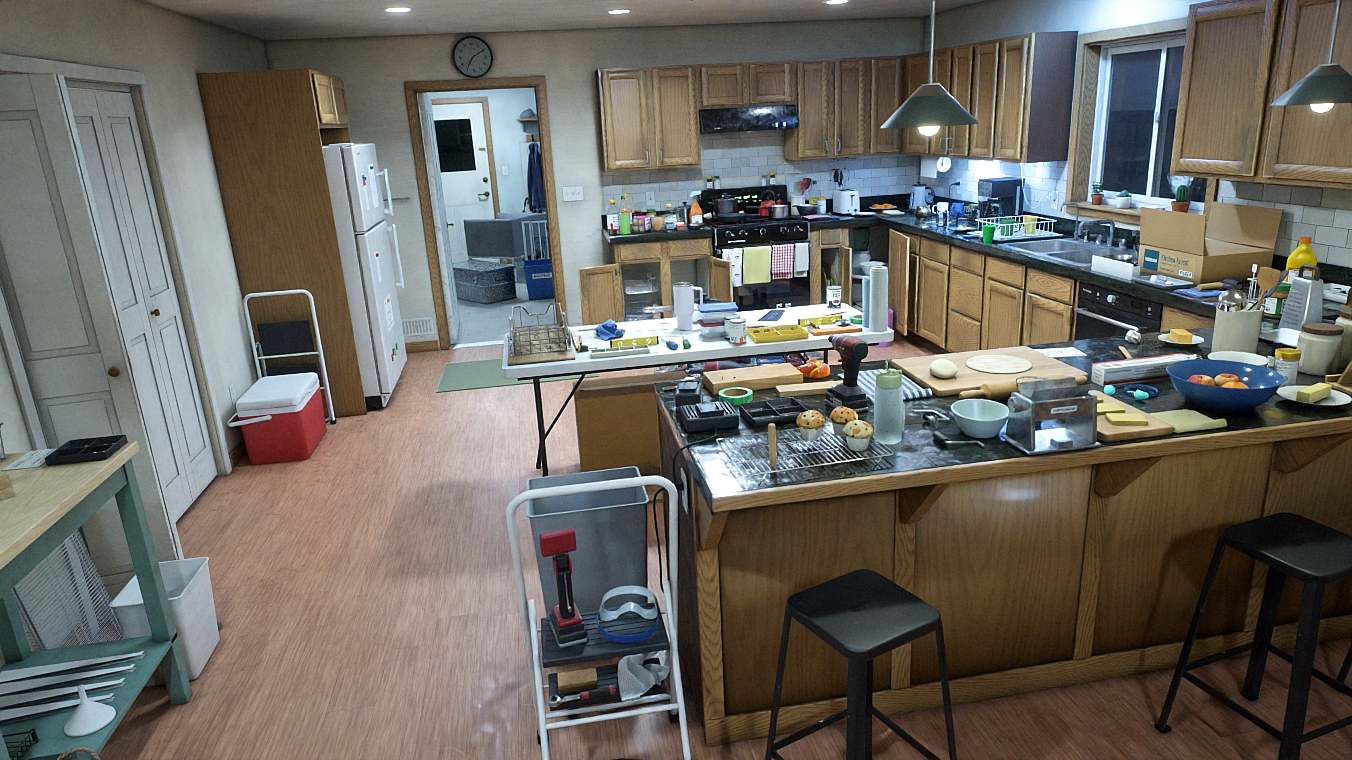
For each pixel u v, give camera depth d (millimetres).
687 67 6535
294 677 2916
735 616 2398
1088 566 2558
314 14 5042
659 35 6722
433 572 3557
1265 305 3274
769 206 6854
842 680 2527
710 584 2346
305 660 3007
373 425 5374
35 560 2091
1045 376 2540
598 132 6848
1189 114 3949
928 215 6532
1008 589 2540
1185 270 3933
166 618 2726
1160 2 4480
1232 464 2555
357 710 2733
